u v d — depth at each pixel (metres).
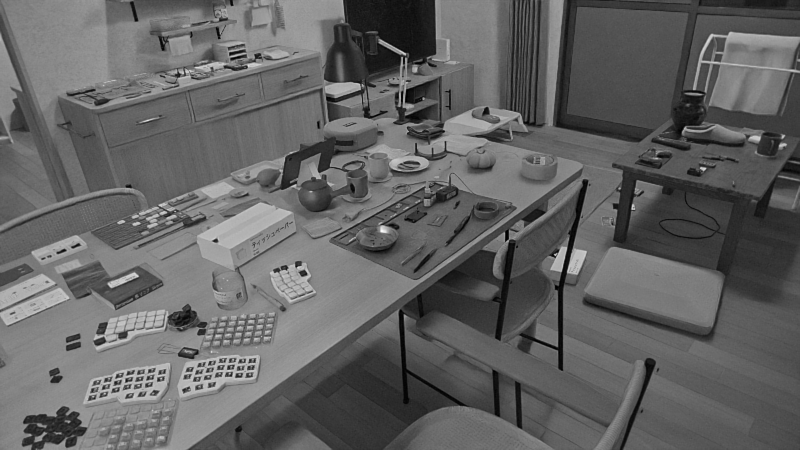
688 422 1.763
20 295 1.294
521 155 1.889
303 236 1.473
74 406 0.980
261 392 0.987
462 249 1.376
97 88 2.687
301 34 3.557
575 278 2.425
